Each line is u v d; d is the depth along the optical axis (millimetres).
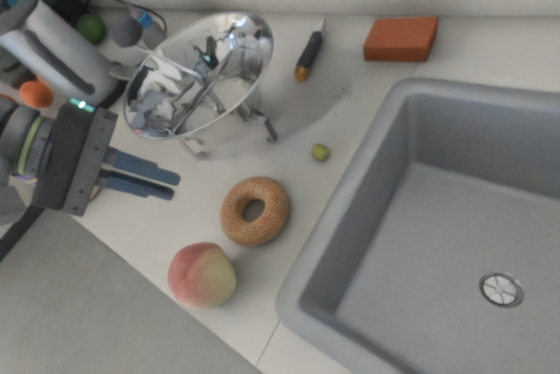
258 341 364
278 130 507
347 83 500
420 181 576
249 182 435
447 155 527
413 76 460
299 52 579
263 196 422
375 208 511
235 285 387
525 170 464
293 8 634
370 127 444
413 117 488
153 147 604
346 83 501
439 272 497
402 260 524
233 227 411
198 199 500
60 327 1651
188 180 528
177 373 1309
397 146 496
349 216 418
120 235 526
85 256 1832
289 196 441
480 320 450
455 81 429
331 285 456
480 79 418
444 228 524
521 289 451
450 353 444
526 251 469
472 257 490
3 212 232
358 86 489
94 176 316
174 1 822
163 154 584
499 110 400
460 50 451
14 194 243
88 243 1874
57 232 2028
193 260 362
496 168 492
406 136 519
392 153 486
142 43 830
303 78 533
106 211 567
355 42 538
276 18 658
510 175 489
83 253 1850
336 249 420
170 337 1397
